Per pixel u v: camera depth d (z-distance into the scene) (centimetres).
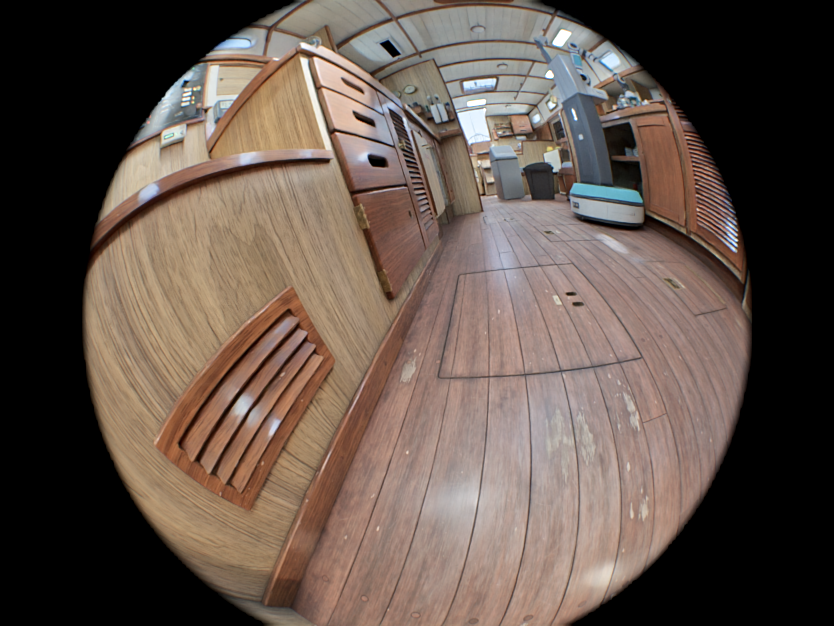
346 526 19.5
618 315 35.7
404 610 6.9
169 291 9.0
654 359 22.6
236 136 25.8
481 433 28.4
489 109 265.8
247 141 27.3
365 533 18.6
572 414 24.8
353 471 27.7
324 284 30.4
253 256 18.7
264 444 16.1
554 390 29.6
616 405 21.7
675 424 11.3
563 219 114.4
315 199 28.0
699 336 15.8
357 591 9.7
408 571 12.9
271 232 20.9
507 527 15.5
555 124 210.6
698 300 20.9
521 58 77.0
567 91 51.3
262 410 17.2
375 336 43.3
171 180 5.8
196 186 9.6
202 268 12.6
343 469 26.9
